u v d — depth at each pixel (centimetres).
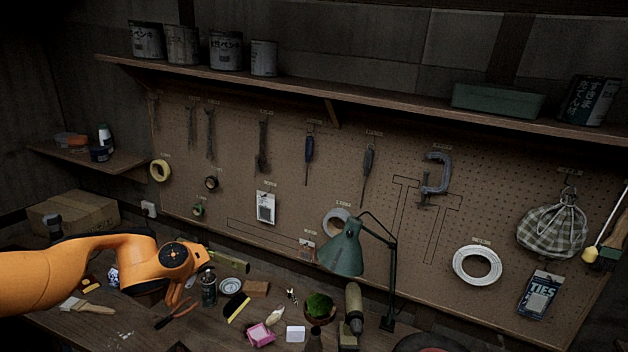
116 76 141.6
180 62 105.2
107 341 110.4
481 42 86.0
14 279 50.9
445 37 88.7
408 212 107.8
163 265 75.9
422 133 96.9
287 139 115.7
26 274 52.4
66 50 147.5
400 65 95.7
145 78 125.2
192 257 83.9
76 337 111.0
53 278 55.9
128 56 114.5
